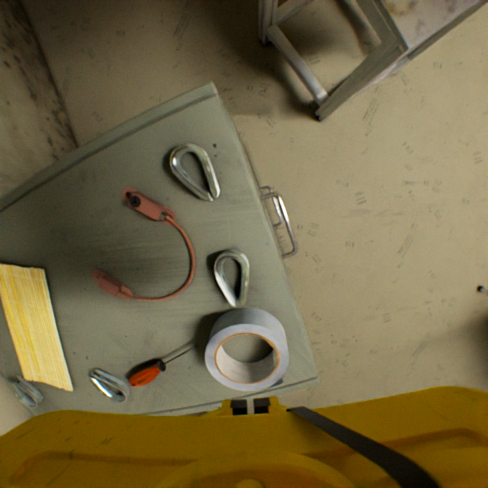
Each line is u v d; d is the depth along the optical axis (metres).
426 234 1.024
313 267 1.094
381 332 1.156
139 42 0.897
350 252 1.068
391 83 0.881
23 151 0.720
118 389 0.412
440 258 1.046
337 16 0.830
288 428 0.089
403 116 0.910
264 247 0.347
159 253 0.359
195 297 0.372
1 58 0.715
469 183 0.953
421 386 1.232
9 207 0.356
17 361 0.441
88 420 0.097
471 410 0.078
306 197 1.023
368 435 0.076
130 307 0.384
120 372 0.421
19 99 0.747
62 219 0.355
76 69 0.934
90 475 0.065
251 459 0.051
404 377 1.220
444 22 0.319
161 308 0.381
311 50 0.873
